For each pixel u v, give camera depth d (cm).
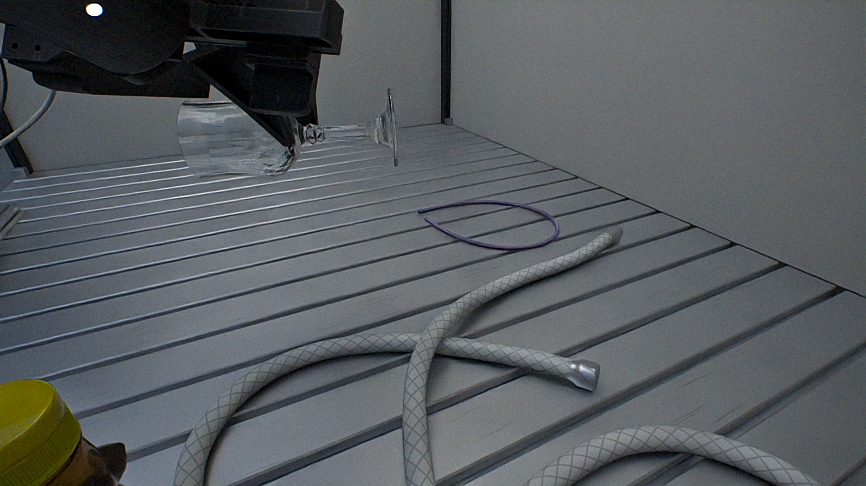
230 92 29.6
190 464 27.0
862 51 41.0
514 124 93.0
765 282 47.7
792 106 47.0
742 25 49.6
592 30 68.9
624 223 61.5
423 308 44.4
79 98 82.7
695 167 58.5
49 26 13.8
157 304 44.9
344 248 55.5
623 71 65.4
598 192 72.3
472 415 32.1
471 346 36.5
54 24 13.7
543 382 35.0
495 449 29.6
